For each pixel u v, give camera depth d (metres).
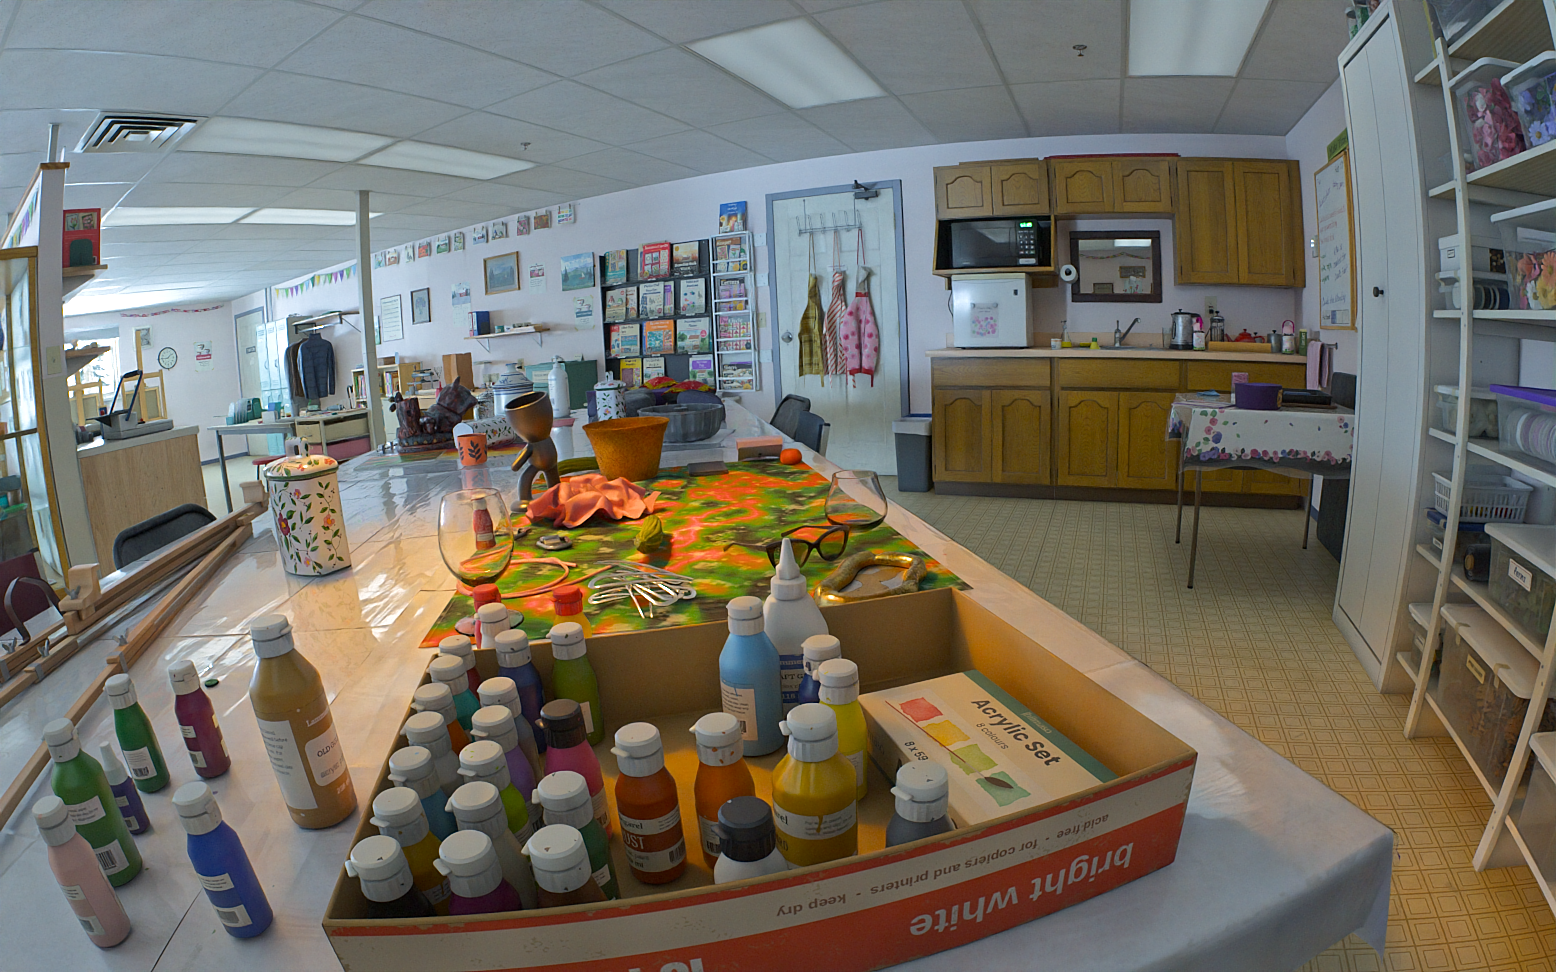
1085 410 4.155
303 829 0.418
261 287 8.043
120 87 1.782
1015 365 4.258
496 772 0.360
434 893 0.311
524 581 0.968
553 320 6.273
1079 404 4.163
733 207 5.369
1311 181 3.384
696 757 0.534
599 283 6.004
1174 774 0.356
